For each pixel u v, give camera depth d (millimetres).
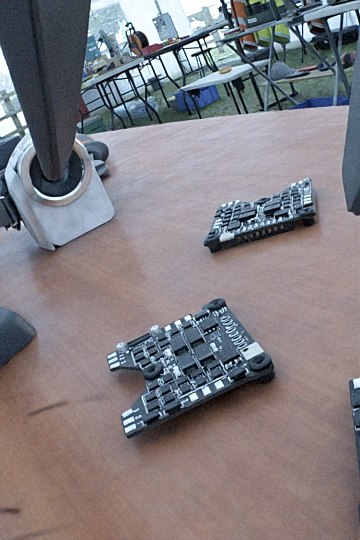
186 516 112
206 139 433
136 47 5643
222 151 377
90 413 160
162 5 9741
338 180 247
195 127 499
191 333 164
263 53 7593
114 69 4995
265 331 163
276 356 150
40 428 163
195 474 122
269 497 108
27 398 182
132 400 158
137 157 477
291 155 308
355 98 98
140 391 161
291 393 135
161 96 8331
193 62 10052
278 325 163
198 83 3697
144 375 155
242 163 331
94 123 6293
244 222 231
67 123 93
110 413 156
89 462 140
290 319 164
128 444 141
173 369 154
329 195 235
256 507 107
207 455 127
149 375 154
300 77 3862
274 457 118
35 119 84
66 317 229
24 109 82
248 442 125
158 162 425
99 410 160
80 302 238
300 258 195
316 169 271
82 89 5298
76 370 186
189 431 137
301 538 96
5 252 371
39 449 153
